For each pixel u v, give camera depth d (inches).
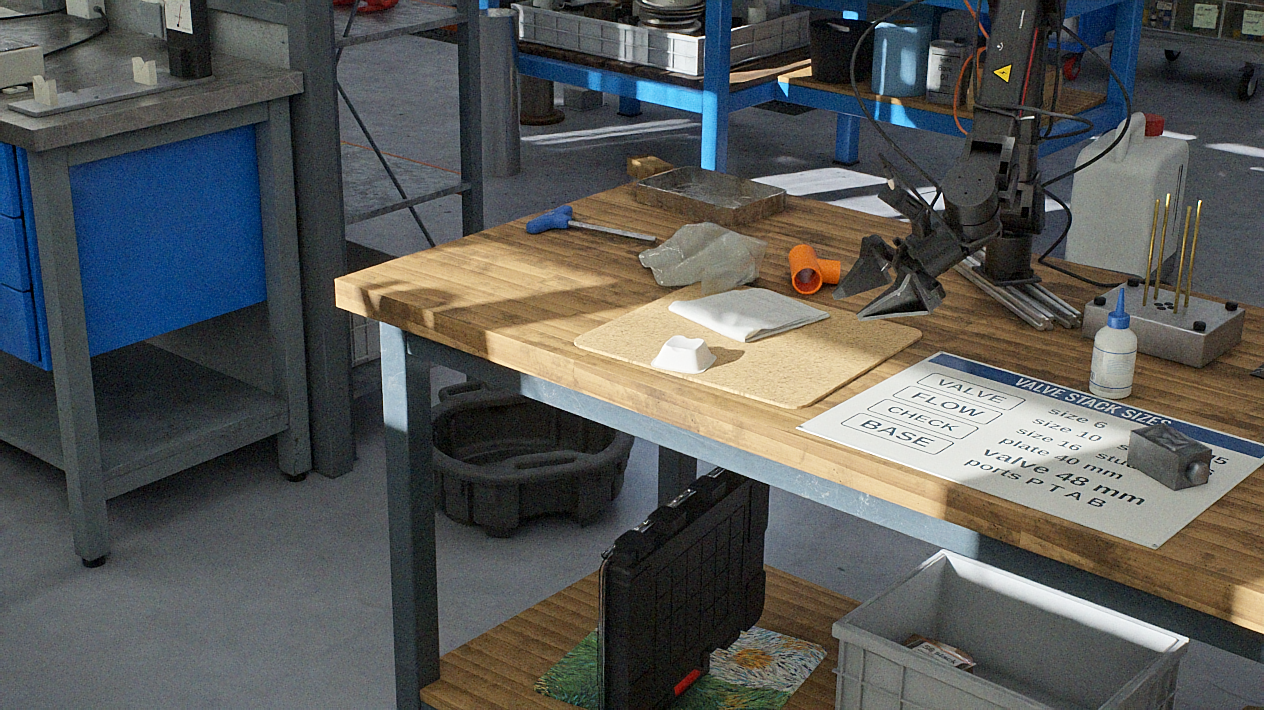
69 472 134.38
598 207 110.00
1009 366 87.05
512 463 140.40
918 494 75.87
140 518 144.68
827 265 96.89
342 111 264.95
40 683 122.27
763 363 86.63
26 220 127.69
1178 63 299.92
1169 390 84.53
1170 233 196.93
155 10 144.96
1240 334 90.03
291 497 148.41
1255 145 252.85
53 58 141.52
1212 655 127.29
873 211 222.71
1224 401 83.41
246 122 137.24
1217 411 82.33
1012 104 85.56
